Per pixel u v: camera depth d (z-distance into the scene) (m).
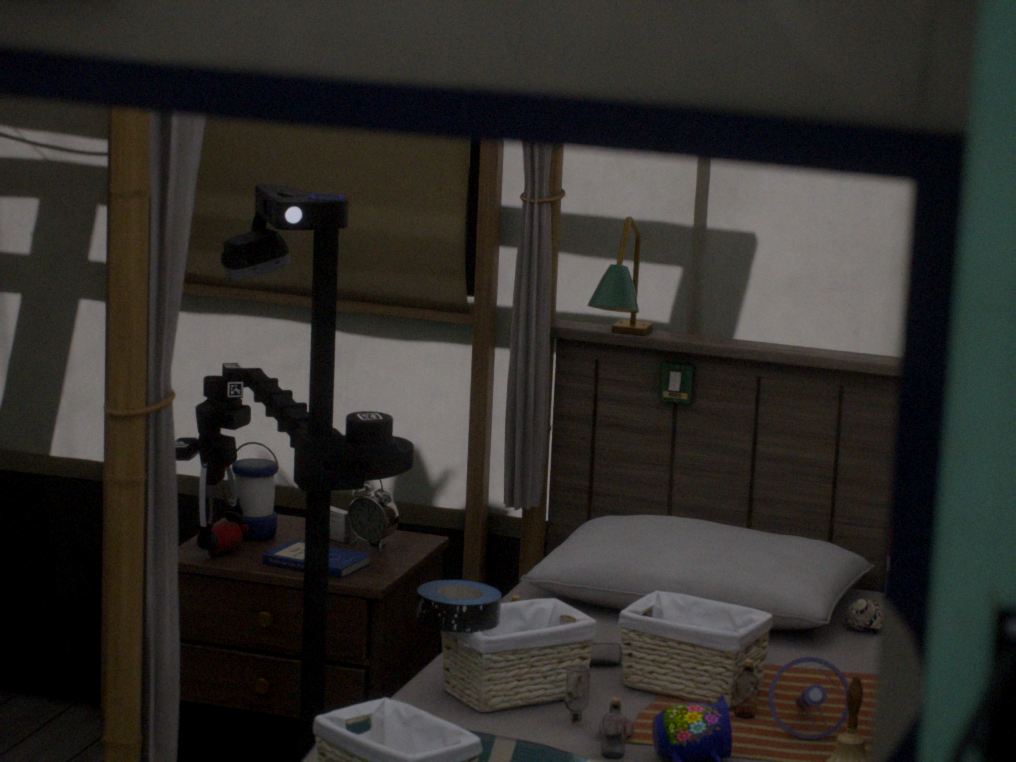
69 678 6.811
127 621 4.277
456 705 5.257
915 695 1.734
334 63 1.761
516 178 6.215
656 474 6.145
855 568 5.903
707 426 6.090
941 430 1.694
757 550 5.789
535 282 6.007
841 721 5.158
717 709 5.011
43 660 6.822
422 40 1.746
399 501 6.443
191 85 1.788
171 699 4.423
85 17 1.807
